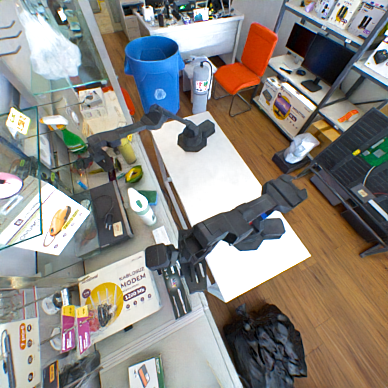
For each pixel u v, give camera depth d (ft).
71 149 2.999
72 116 3.284
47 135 2.910
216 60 11.057
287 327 3.837
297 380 4.078
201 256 1.137
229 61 10.434
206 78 7.000
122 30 12.884
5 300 1.228
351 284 5.068
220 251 2.768
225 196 3.244
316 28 6.362
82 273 2.381
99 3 14.354
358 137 4.831
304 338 4.453
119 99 2.888
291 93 6.793
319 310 4.748
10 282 1.282
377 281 5.118
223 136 3.989
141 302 1.895
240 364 3.949
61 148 3.246
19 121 1.401
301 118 6.782
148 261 1.190
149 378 1.706
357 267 5.293
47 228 1.492
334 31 4.845
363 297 4.915
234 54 9.933
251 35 6.962
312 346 4.380
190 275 1.310
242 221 1.226
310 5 5.281
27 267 1.586
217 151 3.769
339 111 5.908
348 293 4.956
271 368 3.332
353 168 5.088
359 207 5.403
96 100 4.597
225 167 3.567
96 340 1.734
